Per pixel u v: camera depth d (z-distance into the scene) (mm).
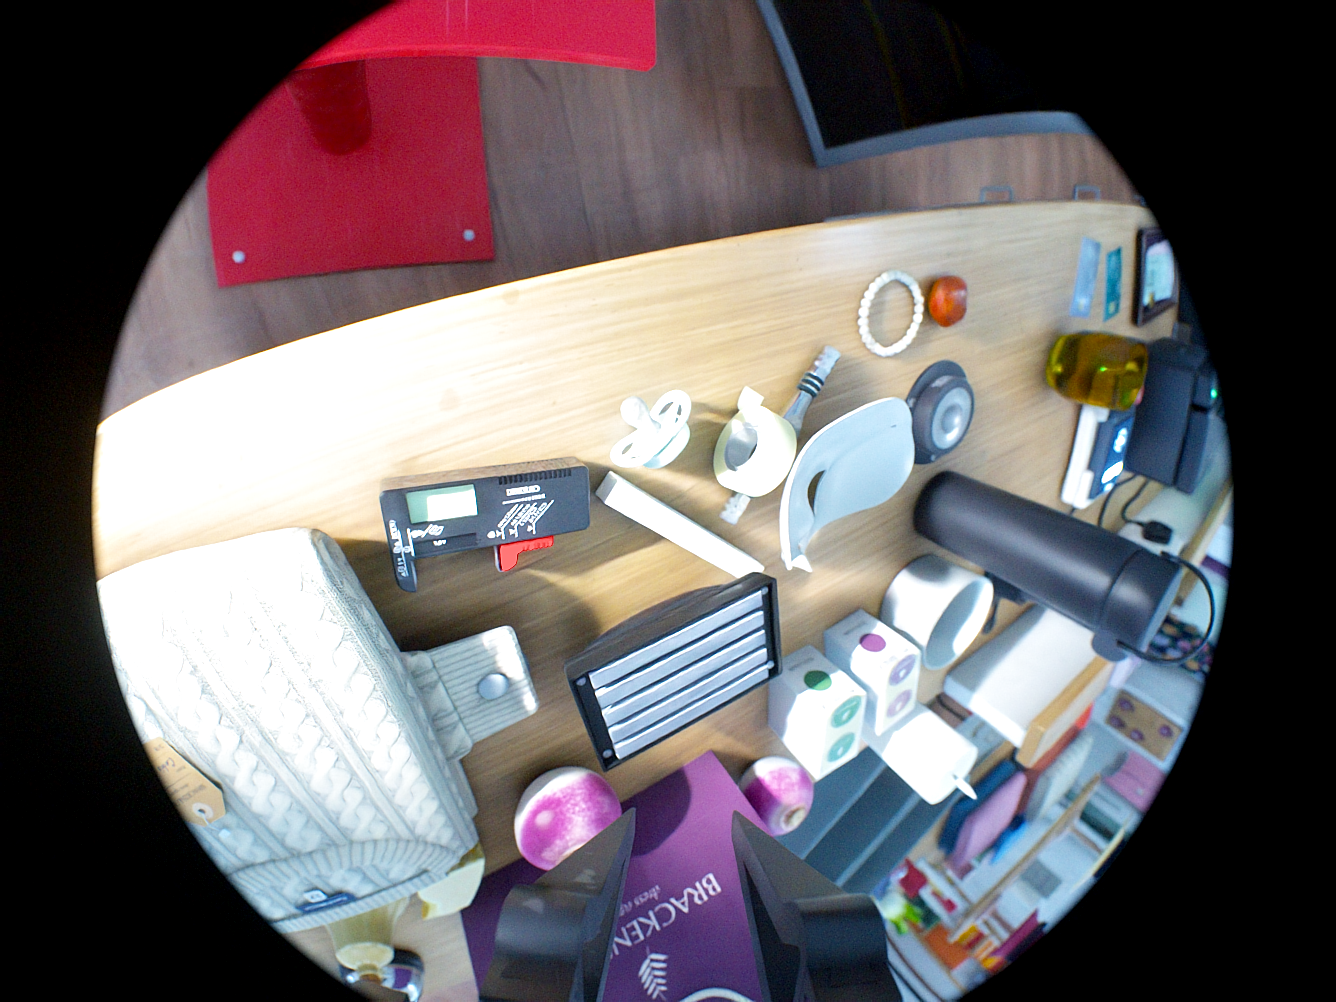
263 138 738
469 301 239
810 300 329
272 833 235
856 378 375
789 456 299
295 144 772
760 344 324
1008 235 398
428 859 292
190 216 734
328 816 249
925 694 653
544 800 336
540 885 121
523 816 336
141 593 180
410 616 285
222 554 195
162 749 191
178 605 184
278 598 202
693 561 369
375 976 287
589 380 282
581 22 210
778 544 404
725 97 1101
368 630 229
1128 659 589
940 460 465
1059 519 371
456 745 293
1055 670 625
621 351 284
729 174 1182
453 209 945
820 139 1192
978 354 435
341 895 274
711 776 444
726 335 311
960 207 364
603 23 214
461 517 256
